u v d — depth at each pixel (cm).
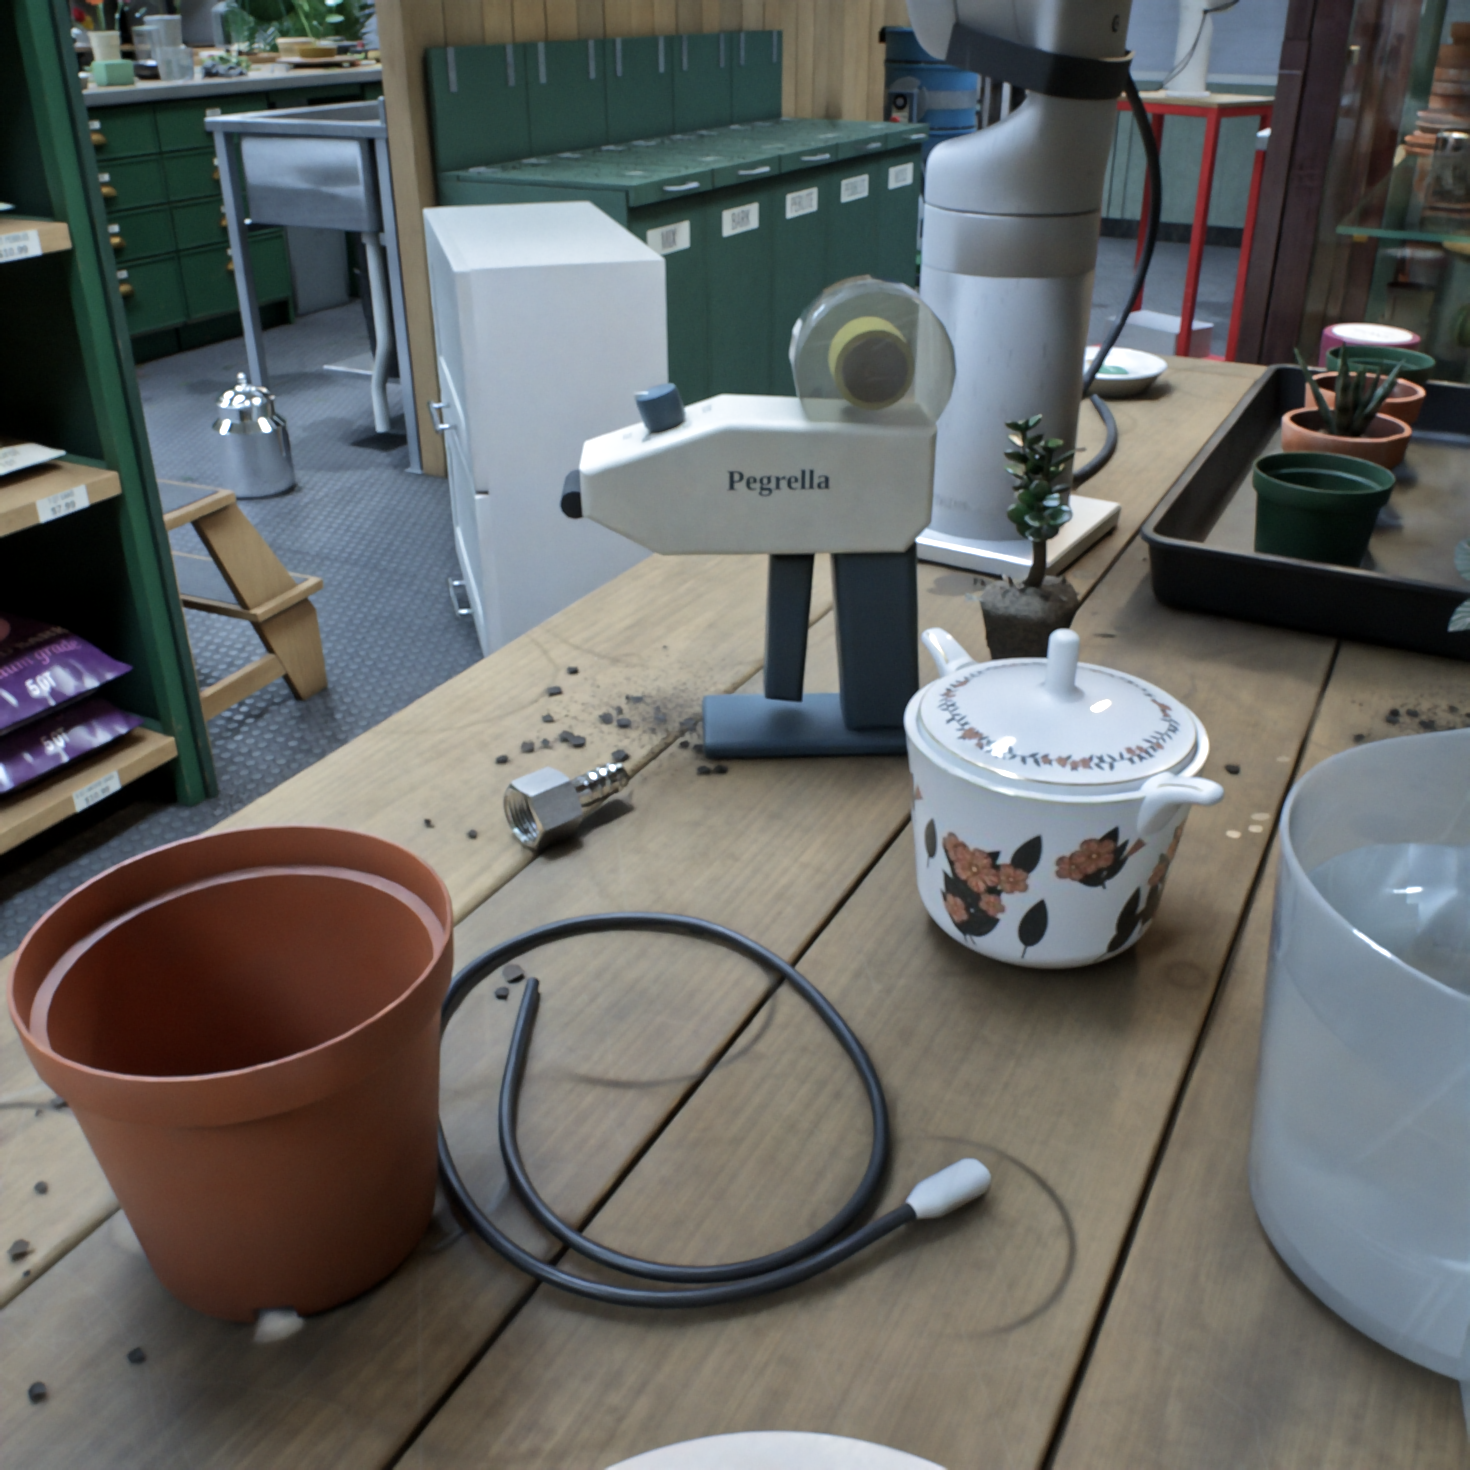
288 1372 32.6
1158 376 110.3
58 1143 39.1
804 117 514.8
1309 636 69.9
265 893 37.2
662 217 339.8
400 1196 34.0
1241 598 70.4
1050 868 42.3
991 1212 37.0
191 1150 29.8
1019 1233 36.3
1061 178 68.9
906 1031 43.5
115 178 464.2
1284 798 56.6
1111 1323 33.8
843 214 430.8
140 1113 28.8
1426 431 100.2
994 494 76.5
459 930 48.1
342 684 265.8
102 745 211.9
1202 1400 31.9
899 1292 34.7
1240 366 120.0
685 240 351.5
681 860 51.9
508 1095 40.0
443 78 337.1
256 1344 33.2
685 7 428.8
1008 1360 32.9
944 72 495.8
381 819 54.5
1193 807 55.3
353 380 472.0
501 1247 35.2
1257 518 73.2
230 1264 32.2
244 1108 29.0
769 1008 44.4
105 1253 35.6
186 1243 31.9
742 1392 32.2
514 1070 41.0
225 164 368.1
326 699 260.2
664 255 344.4
